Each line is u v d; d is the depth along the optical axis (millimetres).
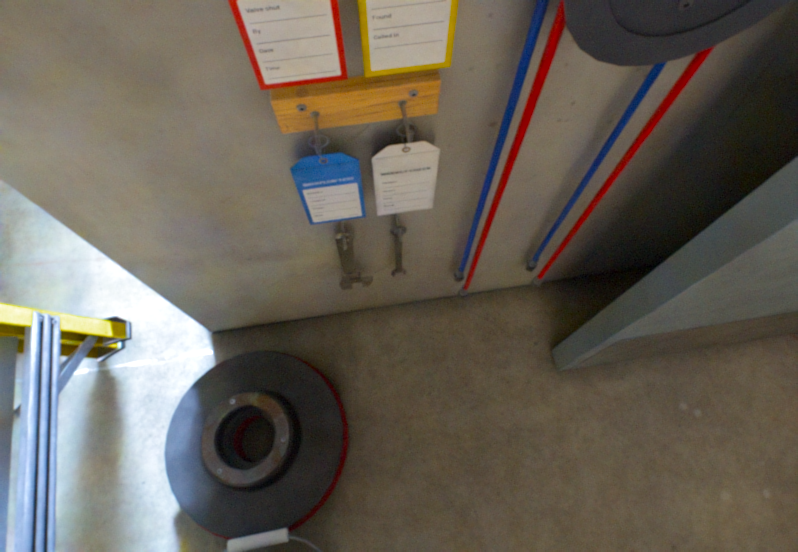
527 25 416
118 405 994
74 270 1106
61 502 927
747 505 918
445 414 984
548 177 658
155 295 1083
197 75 411
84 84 402
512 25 414
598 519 911
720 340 949
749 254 460
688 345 944
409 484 936
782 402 988
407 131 441
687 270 542
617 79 498
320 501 860
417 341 1040
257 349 1036
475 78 465
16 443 968
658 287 602
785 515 911
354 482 937
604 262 1018
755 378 1006
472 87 475
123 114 438
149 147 483
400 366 1020
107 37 366
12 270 1107
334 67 369
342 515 916
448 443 963
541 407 988
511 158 487
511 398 995
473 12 396
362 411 987
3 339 780
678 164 681
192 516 825
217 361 1027
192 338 1046
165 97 427
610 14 311
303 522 855
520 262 941
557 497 925
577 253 944
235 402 848
